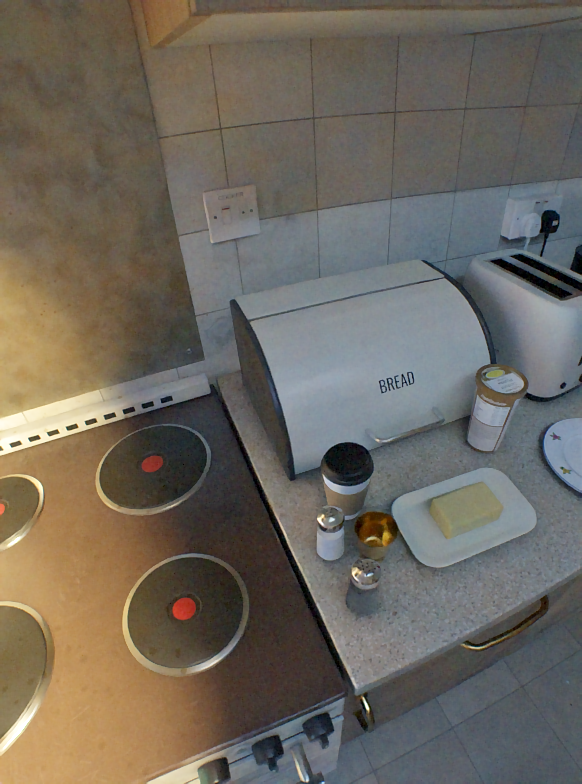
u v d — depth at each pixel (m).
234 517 0.605
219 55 0.528
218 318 0.781
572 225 0.967
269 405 0.620
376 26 0.437
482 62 0.654
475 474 0.610
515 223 0.857
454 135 0.721
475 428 0.637
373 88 0.624
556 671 1.142
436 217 0.817
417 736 1.055
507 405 0.580
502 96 0.704
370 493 0.615
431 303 0.685
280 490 0.630
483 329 0.679
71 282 0.637
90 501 0.638
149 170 0.584
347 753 1.037
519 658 1.182
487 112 0.714
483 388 0.581
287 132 0.624
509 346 0.736
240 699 0.421
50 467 0.696
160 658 0.450
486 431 0.623
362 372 0.627
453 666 0.780
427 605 0.482
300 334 0.633
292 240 0.741
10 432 0.719
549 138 0.793
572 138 0.812
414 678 0.693
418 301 0.685
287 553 0.622
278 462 0.672
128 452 0.704
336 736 0.583
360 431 0.642
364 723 0.665
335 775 1.001
